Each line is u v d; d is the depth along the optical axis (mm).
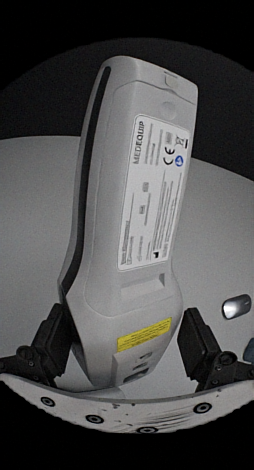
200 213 557
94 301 73
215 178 663
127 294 79
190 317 95
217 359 63
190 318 94
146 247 78
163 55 293
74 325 76
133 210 67
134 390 293
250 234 571
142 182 64
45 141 582
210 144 618
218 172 689
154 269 84
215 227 545
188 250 487
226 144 601
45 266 389
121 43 231
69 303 76
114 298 74
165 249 84
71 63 301
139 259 78
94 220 67
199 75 352
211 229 538
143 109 52
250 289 472
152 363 104
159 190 70
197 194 593
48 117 519
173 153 67
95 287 74
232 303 420
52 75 334
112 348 75
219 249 511
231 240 537
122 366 82
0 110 394
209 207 578
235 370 53
